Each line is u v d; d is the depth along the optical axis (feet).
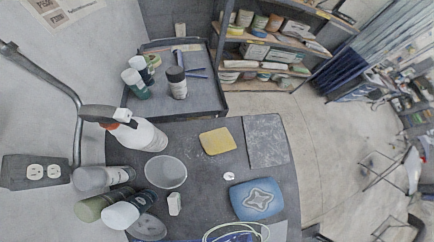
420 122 5.042
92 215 0.415
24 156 0.252
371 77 2.919
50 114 0.534
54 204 0.357
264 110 5.012
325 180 4.101
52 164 0.411
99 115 0.388
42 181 0.304
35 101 0.401
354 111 6.016
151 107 1.755
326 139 4.871
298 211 1.111
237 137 1.418
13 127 0.257
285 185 1.249
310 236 2.841
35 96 0.397
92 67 0.989
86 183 0.500
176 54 2.130
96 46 0.945
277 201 1.056
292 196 1.195
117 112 0.410
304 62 4.848
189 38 2.505
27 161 0.261
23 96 0.312
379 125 6.119
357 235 2.733
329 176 4.185
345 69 3.463
